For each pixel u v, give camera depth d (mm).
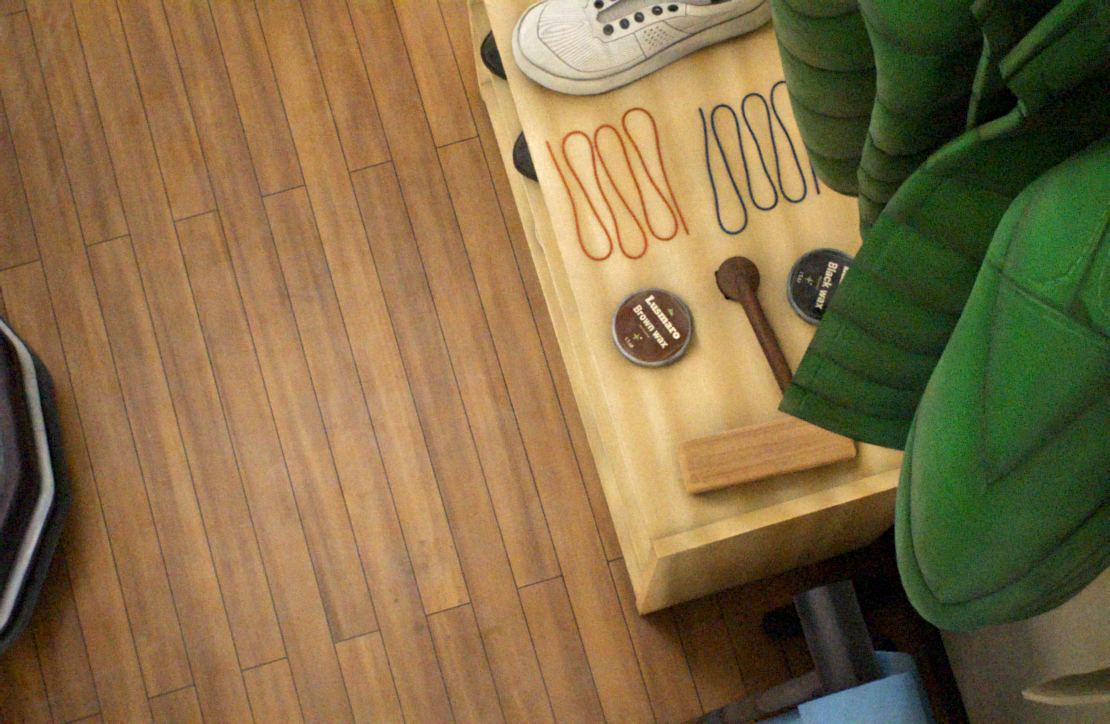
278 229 2378
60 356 2340
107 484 2304
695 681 2251
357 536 2290
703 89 1849
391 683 2250
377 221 2380
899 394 1312
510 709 2243
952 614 1047
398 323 2350
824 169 1423
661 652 2259
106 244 2373
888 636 2079
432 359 2340
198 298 2357
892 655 1727
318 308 2354
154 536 2289
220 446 2315
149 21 2441
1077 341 852
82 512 2296
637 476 1762
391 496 2301
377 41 2435
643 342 1771
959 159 980
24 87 2420
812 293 1782
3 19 2442
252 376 2335
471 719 2240
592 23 1806
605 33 1801
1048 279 848
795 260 1810
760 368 1786
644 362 1767
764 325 1767
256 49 2433
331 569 2281
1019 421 890
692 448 1729
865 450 1768
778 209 1821
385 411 2325
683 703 2245
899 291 1153
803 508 1743
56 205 2385
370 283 2362
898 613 2269
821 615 1571
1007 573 987
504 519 2295
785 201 1823
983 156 971
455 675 2252
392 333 2347
